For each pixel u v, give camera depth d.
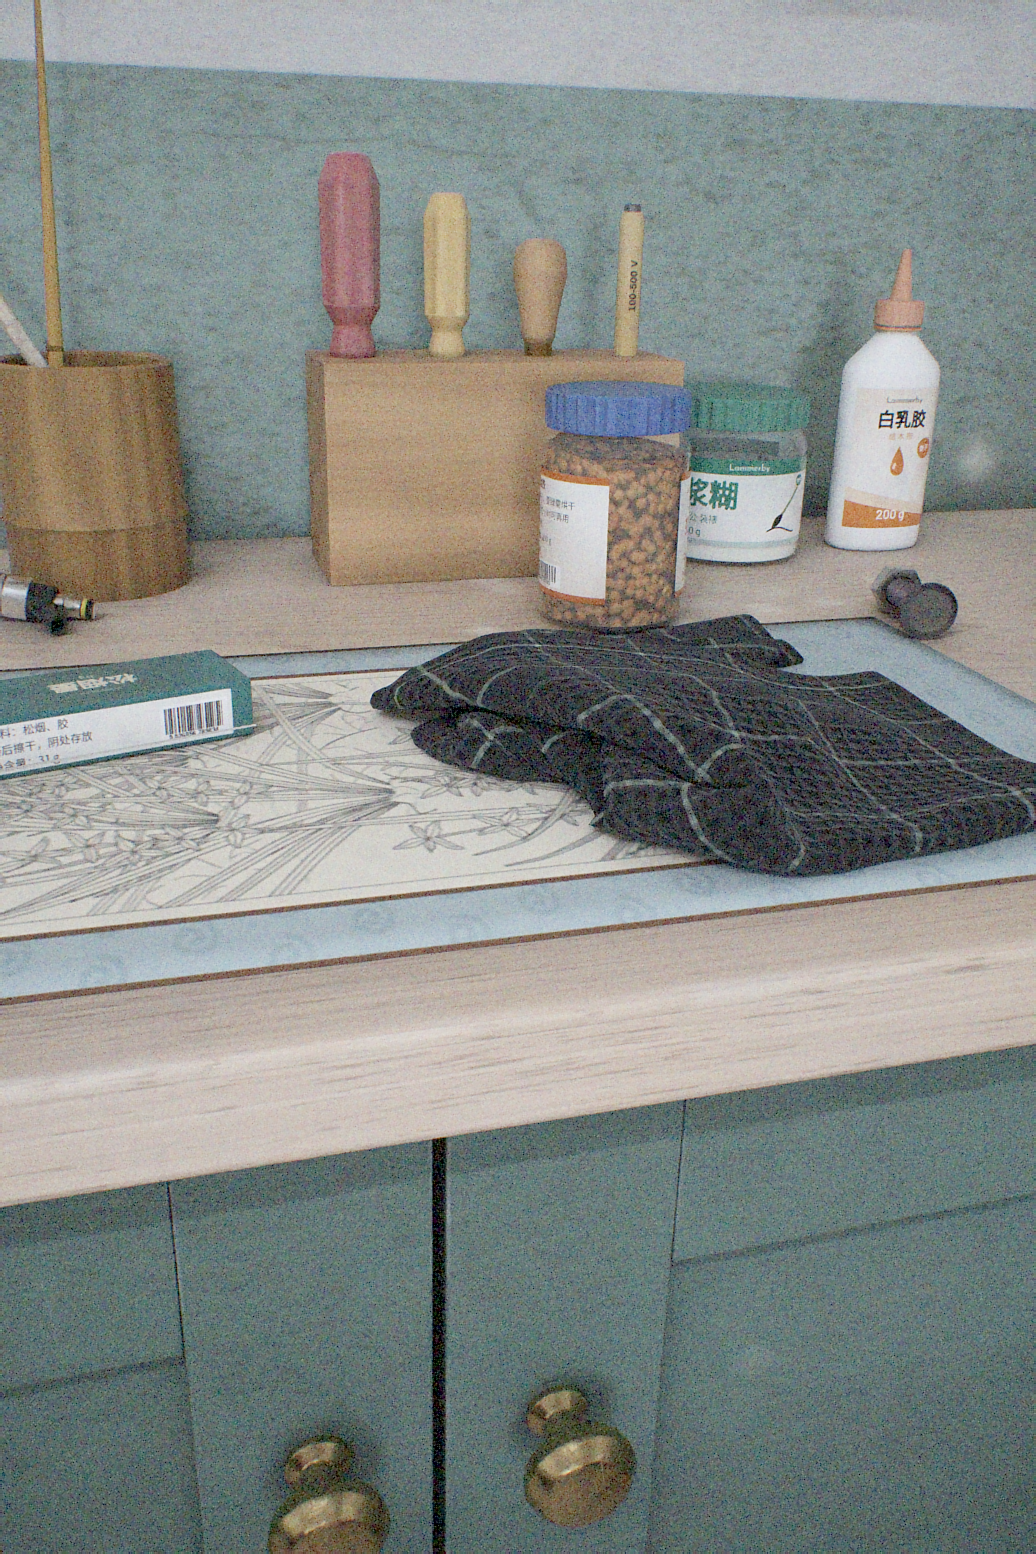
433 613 0.654
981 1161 0.422
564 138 0.773
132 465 0.645
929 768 0.465
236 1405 0.377
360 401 0.666
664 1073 0.346
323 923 0.367
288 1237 0.360
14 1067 0.303
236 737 0.495
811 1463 0.469
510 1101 0.336
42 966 0.343
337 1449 0.390
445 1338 0.391
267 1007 0.328
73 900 0.376
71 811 0.431
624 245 0.703
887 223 0.844
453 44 0.740
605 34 0.759
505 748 0.466
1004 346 0.898
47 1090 0.300
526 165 0.773
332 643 0.606
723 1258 0.419
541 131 0.768
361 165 0.648
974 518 0.894
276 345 0.774
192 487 0.791
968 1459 0.492
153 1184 0.342
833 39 0.794
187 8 0.700
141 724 0.472
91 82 0.700
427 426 0.679
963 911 0.381
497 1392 0.403
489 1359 0.397
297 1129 0.322
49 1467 0.378
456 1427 0.404
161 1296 0.356
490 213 0.778
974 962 0.361
